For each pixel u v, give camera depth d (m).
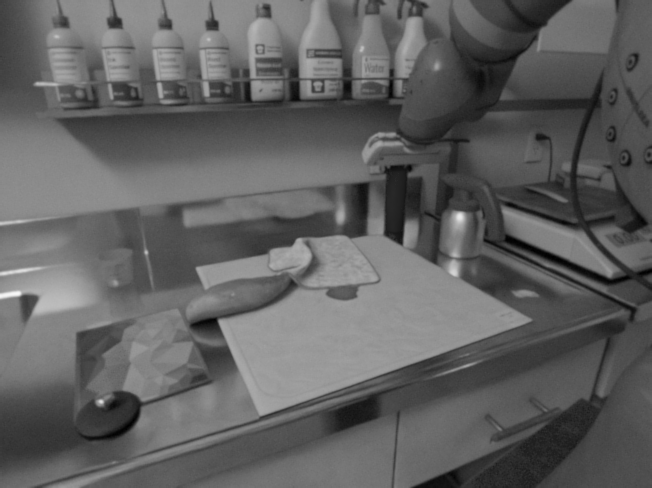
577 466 0.297
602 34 0.946
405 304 0.691
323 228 1.065
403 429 0.568
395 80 0.977
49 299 0.723
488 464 1.025
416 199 1.168
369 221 1.114
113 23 0.719
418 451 0.598
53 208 0.840
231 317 0.658
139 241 0.913
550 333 0.603
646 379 0.249
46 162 0.808
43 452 0.415
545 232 0.869
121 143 0.849
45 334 0.619
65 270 0.839
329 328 0.626
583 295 0.712
